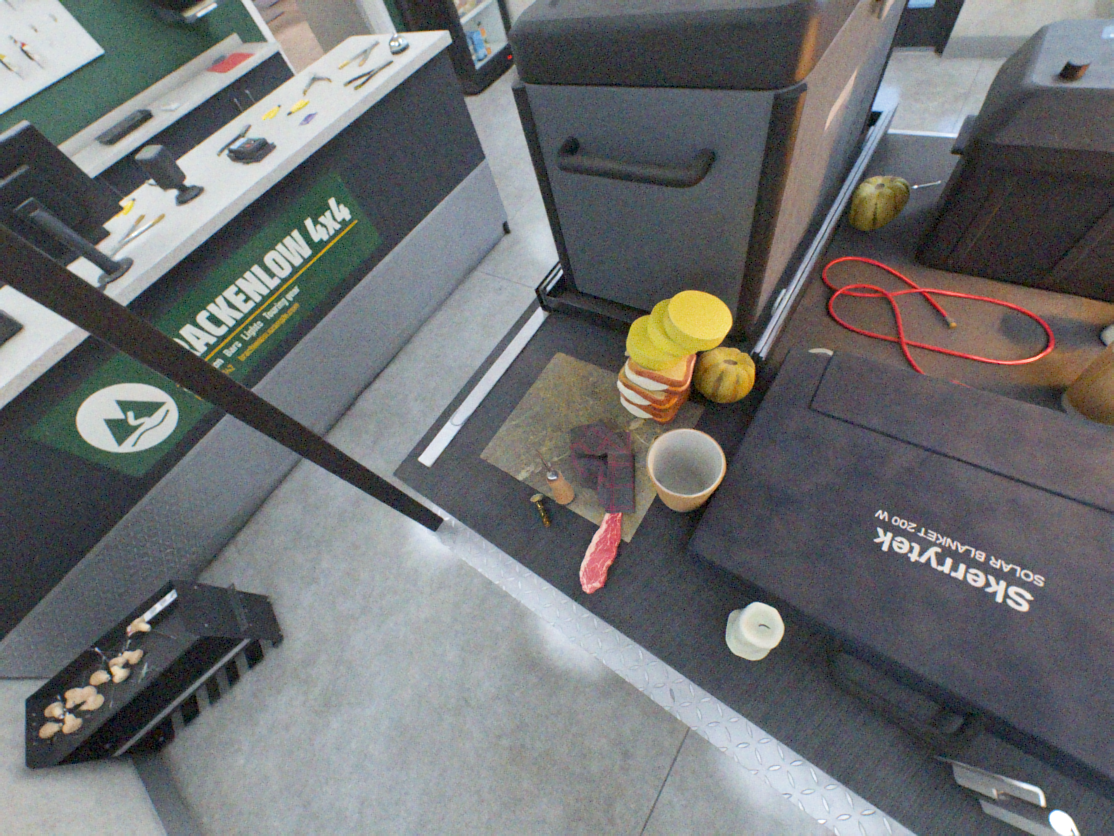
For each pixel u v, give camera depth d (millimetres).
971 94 2197
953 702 442
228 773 1398
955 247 700
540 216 2545
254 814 1320
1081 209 580
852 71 584
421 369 2132
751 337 745
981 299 699
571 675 1309
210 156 1637
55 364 1208
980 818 423
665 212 608
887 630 464
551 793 1176
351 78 1703
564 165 578
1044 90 524
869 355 701
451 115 1910
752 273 605
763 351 682
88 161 2223
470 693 1349
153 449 1481
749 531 548
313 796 1307
